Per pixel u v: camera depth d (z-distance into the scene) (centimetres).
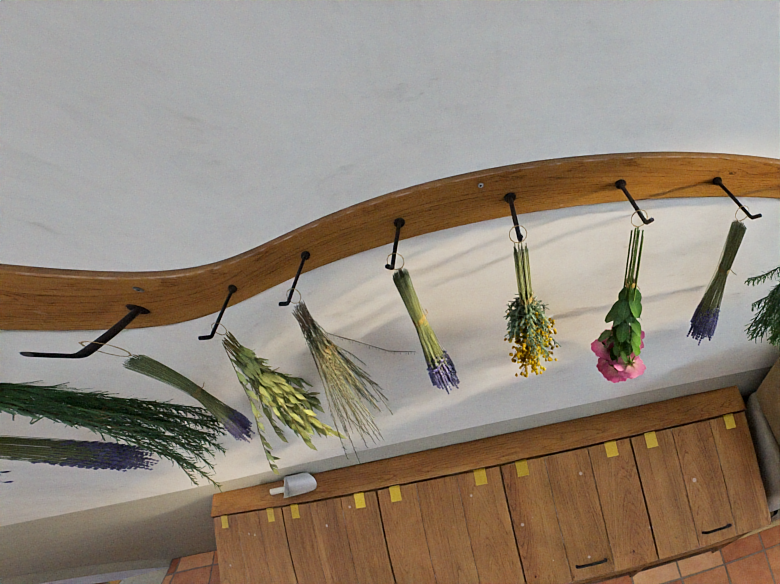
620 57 47.6
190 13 35.7
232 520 126.4
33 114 40.9
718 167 69.2
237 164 44.6
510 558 137.0
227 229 51.4
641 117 59.4
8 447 67.2
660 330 117.6
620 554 140.5
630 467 146.9
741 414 154.7
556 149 62.7
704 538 144.0
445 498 139.1
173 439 72.3
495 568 135.8
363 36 37.5
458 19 38.2
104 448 74.0
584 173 66.1
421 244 72.9
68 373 68.3
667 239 87.6
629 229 82.9
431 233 71.4
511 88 49.7
